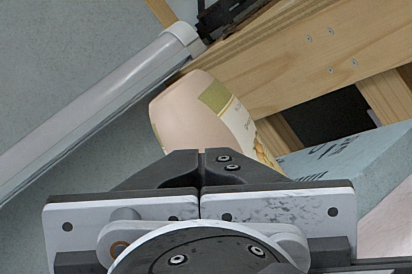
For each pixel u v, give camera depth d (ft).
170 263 0.814
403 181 2.901
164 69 3.876
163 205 0.951
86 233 0.958
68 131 3.717
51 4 3.925
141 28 4.080
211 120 2.293
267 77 3.470
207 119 2.290
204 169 1.143
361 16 2.857
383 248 2.510
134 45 4.066
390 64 2.910
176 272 0.801
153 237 0.868
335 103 4.443
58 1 3.937
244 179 1.086
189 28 3.926
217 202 0.954
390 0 2.715
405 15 2.711
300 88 3.361
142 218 0.955
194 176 1.124
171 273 0.802
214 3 4.015
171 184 1.099
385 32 2.826
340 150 3.234
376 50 2.914
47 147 3.682
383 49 2.886
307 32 3.110
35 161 3.659
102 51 4.009
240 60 3.528
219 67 3.673
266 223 0.920
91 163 3.980
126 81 3.817
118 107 3.796
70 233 0.956
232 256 0.828
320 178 3.080
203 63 3.742
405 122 3.018
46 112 3.909
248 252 0.844
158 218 0.957
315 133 4.398
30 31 3.888
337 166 3.076
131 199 0.958
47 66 3.914
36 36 3.898
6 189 3.612
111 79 3.812
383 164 2.878
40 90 3.900
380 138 3.041
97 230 0.957
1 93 3.836
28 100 3.880
